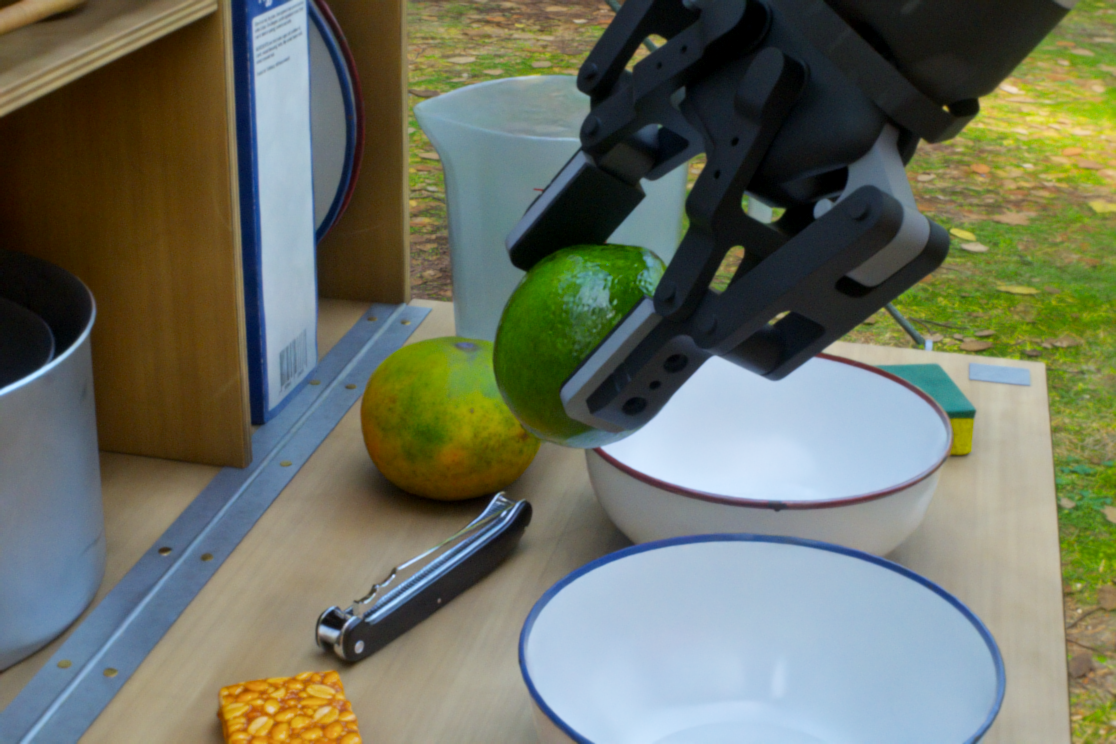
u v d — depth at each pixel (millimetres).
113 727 591
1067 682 626
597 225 479
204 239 738
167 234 742
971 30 380
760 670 605
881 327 2888
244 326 758
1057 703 611
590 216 476
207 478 770
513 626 660
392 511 744
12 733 584
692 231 418
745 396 770
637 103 446
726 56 429
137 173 734
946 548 719
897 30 379
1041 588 688
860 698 588
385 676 626
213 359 760
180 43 706
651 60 446
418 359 735
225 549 709
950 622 565
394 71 920
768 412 770
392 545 717
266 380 813
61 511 631
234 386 763
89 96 725
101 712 600
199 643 644
